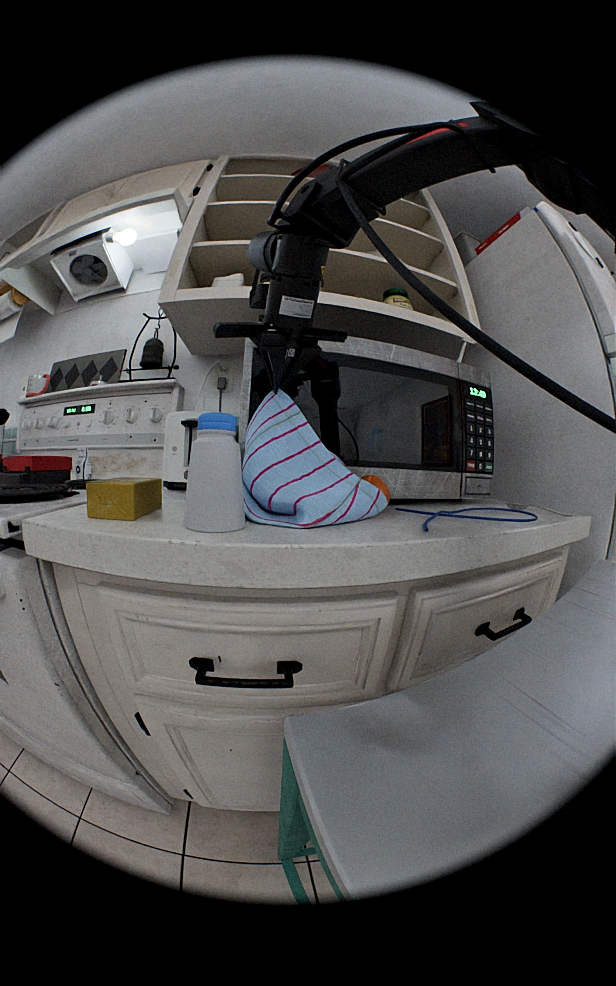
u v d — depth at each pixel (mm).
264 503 283
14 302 439
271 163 483
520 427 511
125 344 753
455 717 65
